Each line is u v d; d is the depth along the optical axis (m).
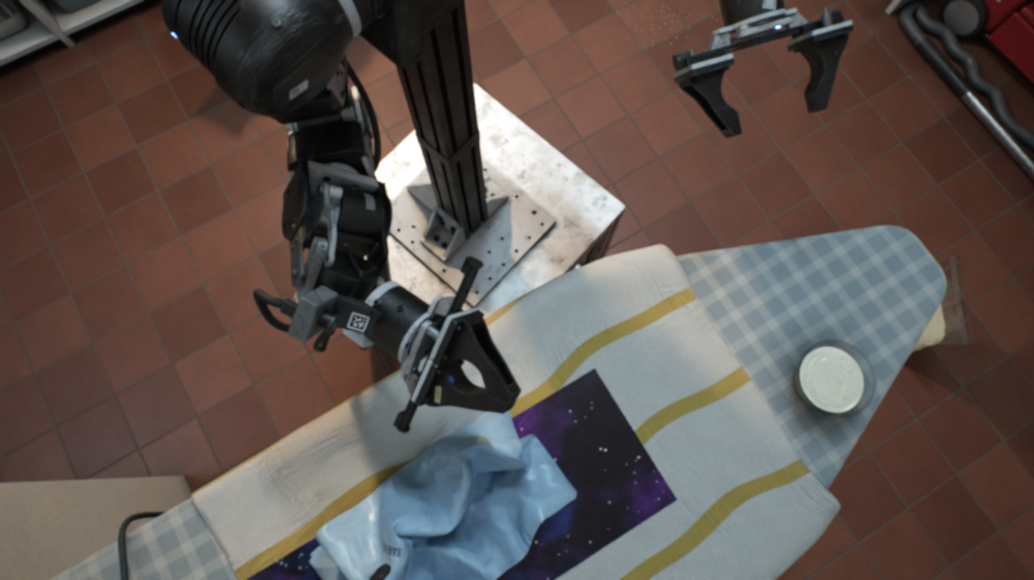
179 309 1.626
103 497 1.192
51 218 1.686
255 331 1.613
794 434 0.697
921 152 1.757
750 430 0.697
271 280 1.647
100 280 1.644
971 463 1.544
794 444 0.694
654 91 1.799
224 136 1.752
